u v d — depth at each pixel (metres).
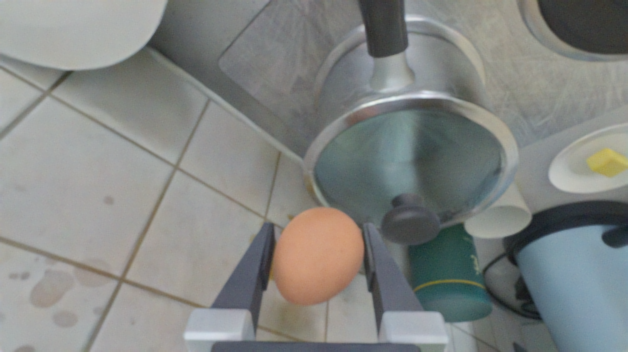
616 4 0.230
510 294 0.674
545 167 0.381
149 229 0.240
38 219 0.194
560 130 0.333
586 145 0.343
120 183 0.237
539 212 0.444
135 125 0.265
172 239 0.250
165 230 0.248
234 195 0.312
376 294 0.137
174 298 0.233
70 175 0.216
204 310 0.116
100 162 0.233
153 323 0.217
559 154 0.345
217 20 0.278
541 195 0.421
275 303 0.296
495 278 0.621
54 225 0.198
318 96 0.318
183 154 0.288
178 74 0.316
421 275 0.427
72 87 0.240
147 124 0.273
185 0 0.267
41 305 0.180
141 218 0.239
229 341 0.098
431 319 0.115
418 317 0.115
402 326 0.112
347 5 0.256
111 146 0.243
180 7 0.271
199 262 0.258
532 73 0.287
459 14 0.254
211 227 0.279
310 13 0.263
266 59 0.299
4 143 0.197
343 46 0.277
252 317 0.125
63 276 0.192
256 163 0.352
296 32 0.277
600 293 0.371
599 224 0.407
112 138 0.246
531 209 0.446
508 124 0.333
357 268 0.153
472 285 0.397
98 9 0.182
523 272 0.469
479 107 0.195
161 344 0.215
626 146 0.340
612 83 0.289
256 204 0.328
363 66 0.240
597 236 0.400
